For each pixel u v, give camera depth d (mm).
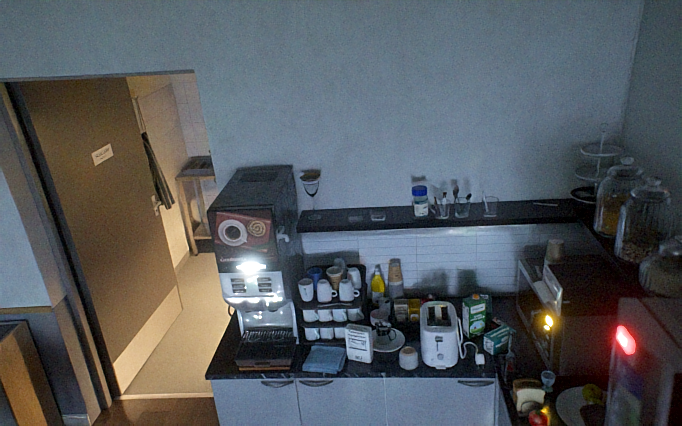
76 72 2617
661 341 1162
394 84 2501
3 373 3063
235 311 2984
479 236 2771
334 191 2747
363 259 2887
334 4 2385
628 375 1207
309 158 2686
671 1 2086
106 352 3613
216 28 2472
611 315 2190
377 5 2371
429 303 2558
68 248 3312
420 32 2401
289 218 2550
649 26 2248
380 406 2527
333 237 2848
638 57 2341
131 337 3880
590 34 2352
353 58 2470
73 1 2487
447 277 2886
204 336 4306
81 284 3407
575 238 2730
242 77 2551
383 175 2688
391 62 2462
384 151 2637
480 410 2481
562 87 2447
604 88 2435
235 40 2485
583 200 2487
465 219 2534
